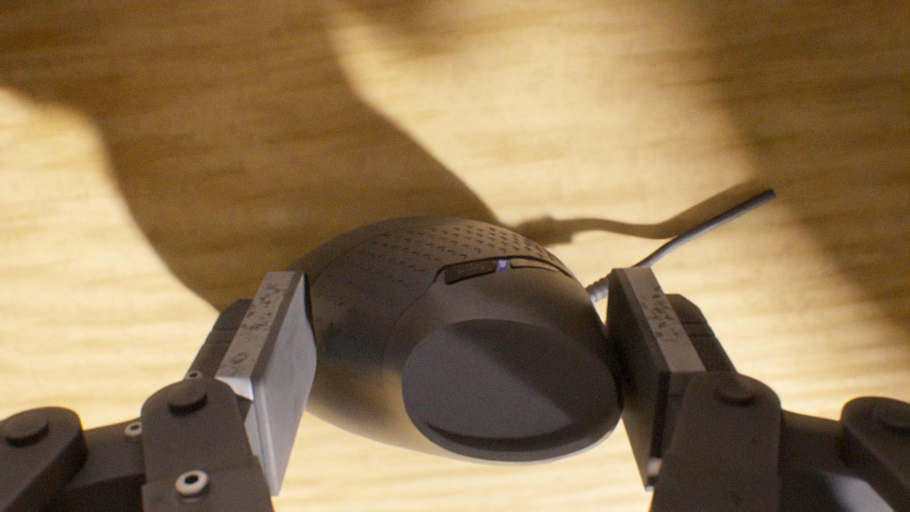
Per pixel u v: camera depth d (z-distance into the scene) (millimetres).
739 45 176
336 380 147
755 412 97
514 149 181
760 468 87
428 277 139
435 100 179
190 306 188
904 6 174
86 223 186
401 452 193
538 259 144
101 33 179
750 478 79
